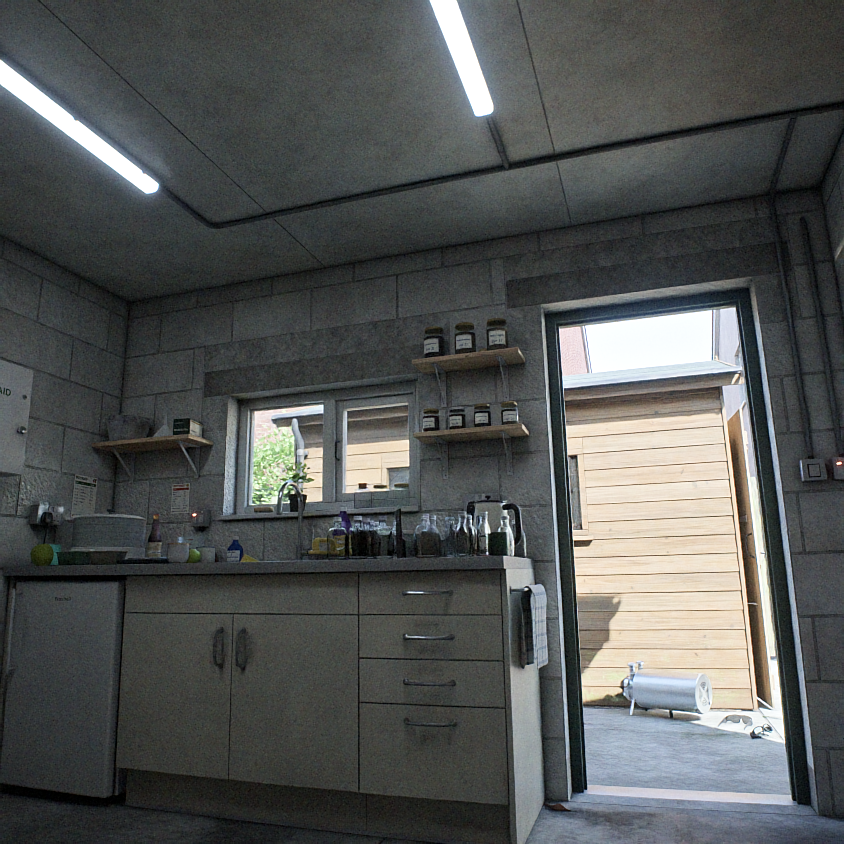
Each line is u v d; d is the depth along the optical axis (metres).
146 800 2.529
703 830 2.200
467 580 2.252
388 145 2.426
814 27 1.890
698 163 2.551
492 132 2.332
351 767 2.245
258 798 2.392
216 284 3.546
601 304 2.992
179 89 2.115
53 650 2.706
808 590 2.431
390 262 3.267
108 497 3.473
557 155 2.498
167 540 3.348
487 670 2.171
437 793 2.141
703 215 2.833
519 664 2.295
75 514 3.253
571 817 2.370
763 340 2.658
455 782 2.131
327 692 2.325
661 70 2.067
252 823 2.361
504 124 2.320
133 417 3.338
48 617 2.747
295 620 2.417
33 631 2.758
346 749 2.263
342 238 3.092
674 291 2.861
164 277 3.448
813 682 2.369
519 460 2.871
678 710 3.914
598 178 2.648
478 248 3.134
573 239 2.996
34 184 2.601
